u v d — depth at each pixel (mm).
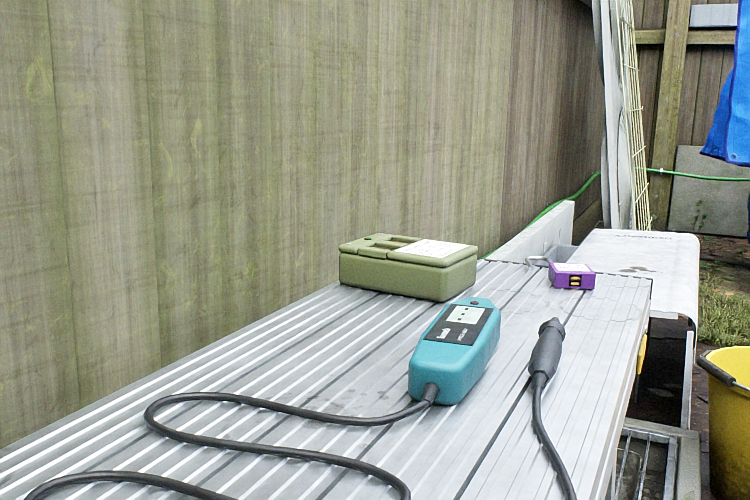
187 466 368
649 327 1944
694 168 3646
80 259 599
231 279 804
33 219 546
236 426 413
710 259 3025
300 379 480
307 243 939
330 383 479
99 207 609
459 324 508
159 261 690
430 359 443
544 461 380
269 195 843
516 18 1830
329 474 363
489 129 1706
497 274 765
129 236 641
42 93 539
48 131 547
